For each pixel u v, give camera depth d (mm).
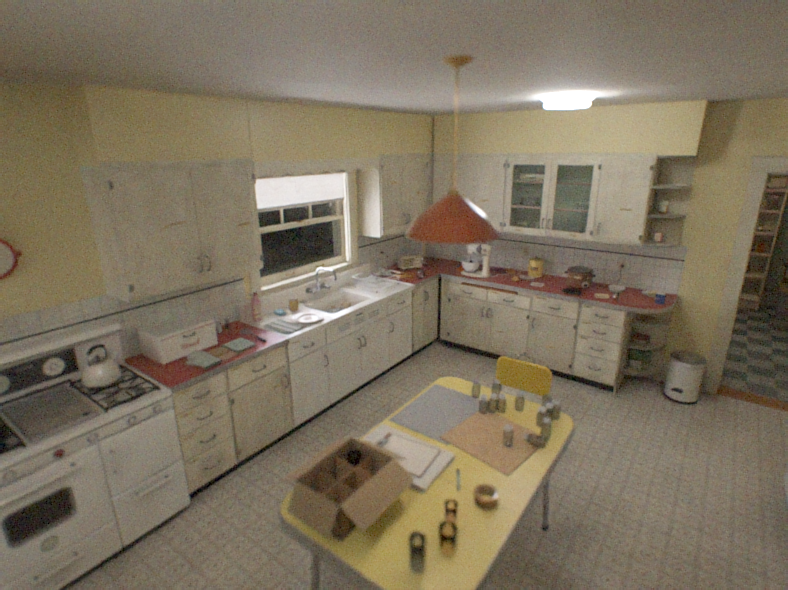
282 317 3814
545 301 4430
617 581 2472
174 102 2768
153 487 2633
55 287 2691
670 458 3429
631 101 3631
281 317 3809
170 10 1118
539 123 4361
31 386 2594
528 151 4490
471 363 4940
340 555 1758
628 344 4386
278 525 2851
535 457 2298
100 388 2710
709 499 3035
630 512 2931
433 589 1621
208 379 2921
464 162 4902
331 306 4417
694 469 3313
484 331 4930
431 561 1730
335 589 2438
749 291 6698
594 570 2535
